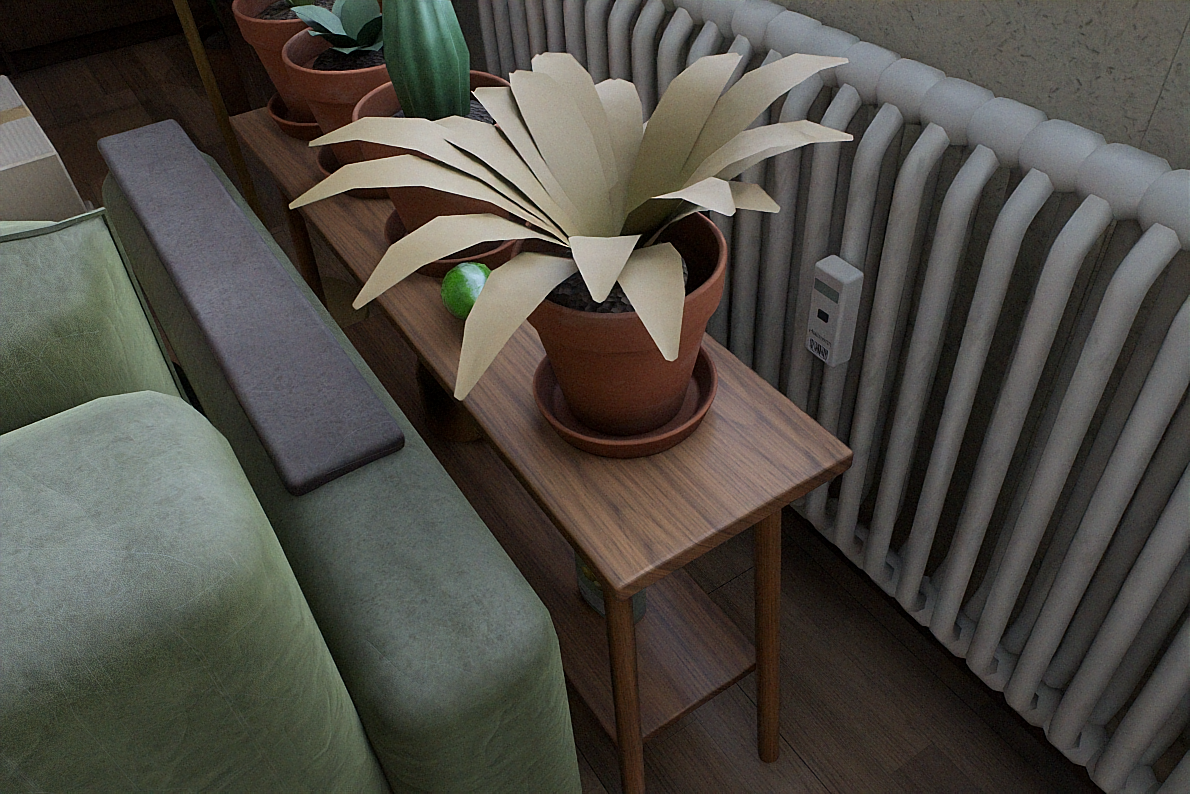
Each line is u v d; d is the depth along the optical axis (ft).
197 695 1.379
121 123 7.906
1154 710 2.425
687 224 2.305
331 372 2.388
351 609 1.928
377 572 1.969
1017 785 3.392
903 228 2.472
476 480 3.821
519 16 3.851
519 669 1.870
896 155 2.757
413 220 2.891
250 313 2.598
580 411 2.354
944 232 2.346
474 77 2.967
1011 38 2.443
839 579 4.081
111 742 1.337
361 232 3.216
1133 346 2.510
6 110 4.103
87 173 7.285
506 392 2.560
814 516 3.468
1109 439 2.494
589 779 3.495
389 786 2.063
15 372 1.543
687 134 2.113
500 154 2.053
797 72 2.037
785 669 3.778
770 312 3.142
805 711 3.641
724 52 3.188
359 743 1.797
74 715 1.272
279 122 3.710
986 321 2.364
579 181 2.158
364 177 1.847
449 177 1.921
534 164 2.093
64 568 1.280
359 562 1.996
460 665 1.826
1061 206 2.326
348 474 2.185
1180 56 2.116
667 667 3.137
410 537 2.033
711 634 3.220
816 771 3.467
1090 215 2.057
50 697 1.247
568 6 3.453
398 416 2.400
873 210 2.610
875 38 2.820
